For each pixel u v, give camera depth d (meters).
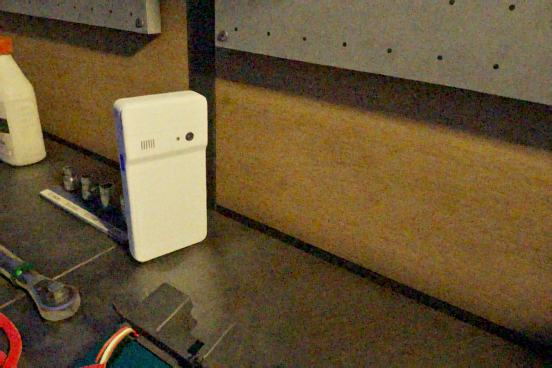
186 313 0.307
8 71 0.567
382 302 0.390
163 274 0.410
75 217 0.495
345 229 0.431
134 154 0.367
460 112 0.329
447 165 0.349
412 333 0.357
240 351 0.332
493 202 0.337
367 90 0.368
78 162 0.633
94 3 0.512
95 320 0.353
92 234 0.466
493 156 0.326
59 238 0.456
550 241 0.321
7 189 0.548
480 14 0.280
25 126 0.591
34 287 0.361
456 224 0.361
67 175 0.533
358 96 0.374
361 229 0.420
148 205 0.400
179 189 0.415
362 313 0.376
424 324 0.367
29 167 0.610
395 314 0.377
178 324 0.303
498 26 0.276
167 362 0.271
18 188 0.552
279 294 0.392
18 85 0.572
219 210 0.540
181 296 0.307
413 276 0.404
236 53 0.438
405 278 0.410
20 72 0.581
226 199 0.523
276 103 0.429
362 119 0.379
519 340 0.363
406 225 0.390
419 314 0.378
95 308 0.366
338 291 0.400
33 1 0.590
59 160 0.636
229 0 0.395
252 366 0.320
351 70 0.370
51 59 0.651
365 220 0.414
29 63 0.696
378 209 0.401
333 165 0.414
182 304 0.301
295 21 0.362
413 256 0.396
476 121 0.325
